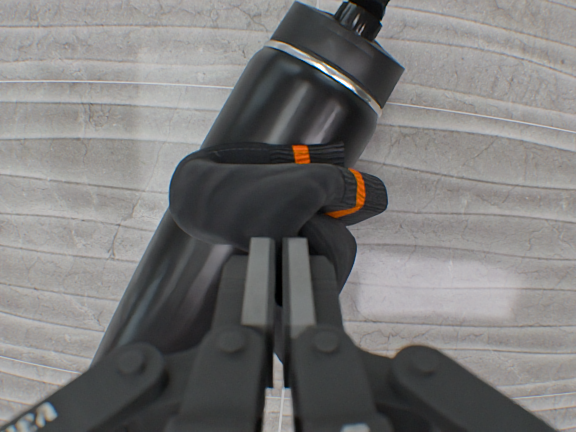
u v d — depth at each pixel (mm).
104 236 262
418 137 256
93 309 269
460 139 257
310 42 166
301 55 167
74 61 246
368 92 175
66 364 275
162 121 253
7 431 54
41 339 272
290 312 85
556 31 247
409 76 251
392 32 247
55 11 241
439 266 268
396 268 268
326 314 90
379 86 177
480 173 260
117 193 258
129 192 259
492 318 274
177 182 156
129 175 257
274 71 169
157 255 192
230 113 180
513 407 61
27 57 245
